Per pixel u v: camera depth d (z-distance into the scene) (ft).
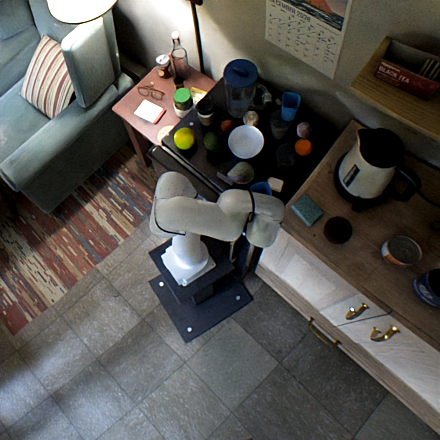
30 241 7.859
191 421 5.228
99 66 6.166
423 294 2.913
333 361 5.007
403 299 3.041
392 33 2.966
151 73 6.649
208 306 6.077
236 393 5.227
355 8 3.138
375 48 3.220
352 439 4.595
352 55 3.524
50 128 6.506
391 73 2.728
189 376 5.600
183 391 5.504
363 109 3.849
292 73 4.564
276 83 4.989
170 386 5.613
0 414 6.176
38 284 7.333
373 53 2.998
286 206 3.873
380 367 4.135
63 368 6.333
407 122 2.637
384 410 4.634
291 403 4.928
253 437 4.878
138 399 5.659
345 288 3.389
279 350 5.330
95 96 6.426
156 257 4.651
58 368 6.359
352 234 3.456
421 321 2.940
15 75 8.261
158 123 6.133
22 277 7.508
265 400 5.049
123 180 7.886
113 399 5.783
